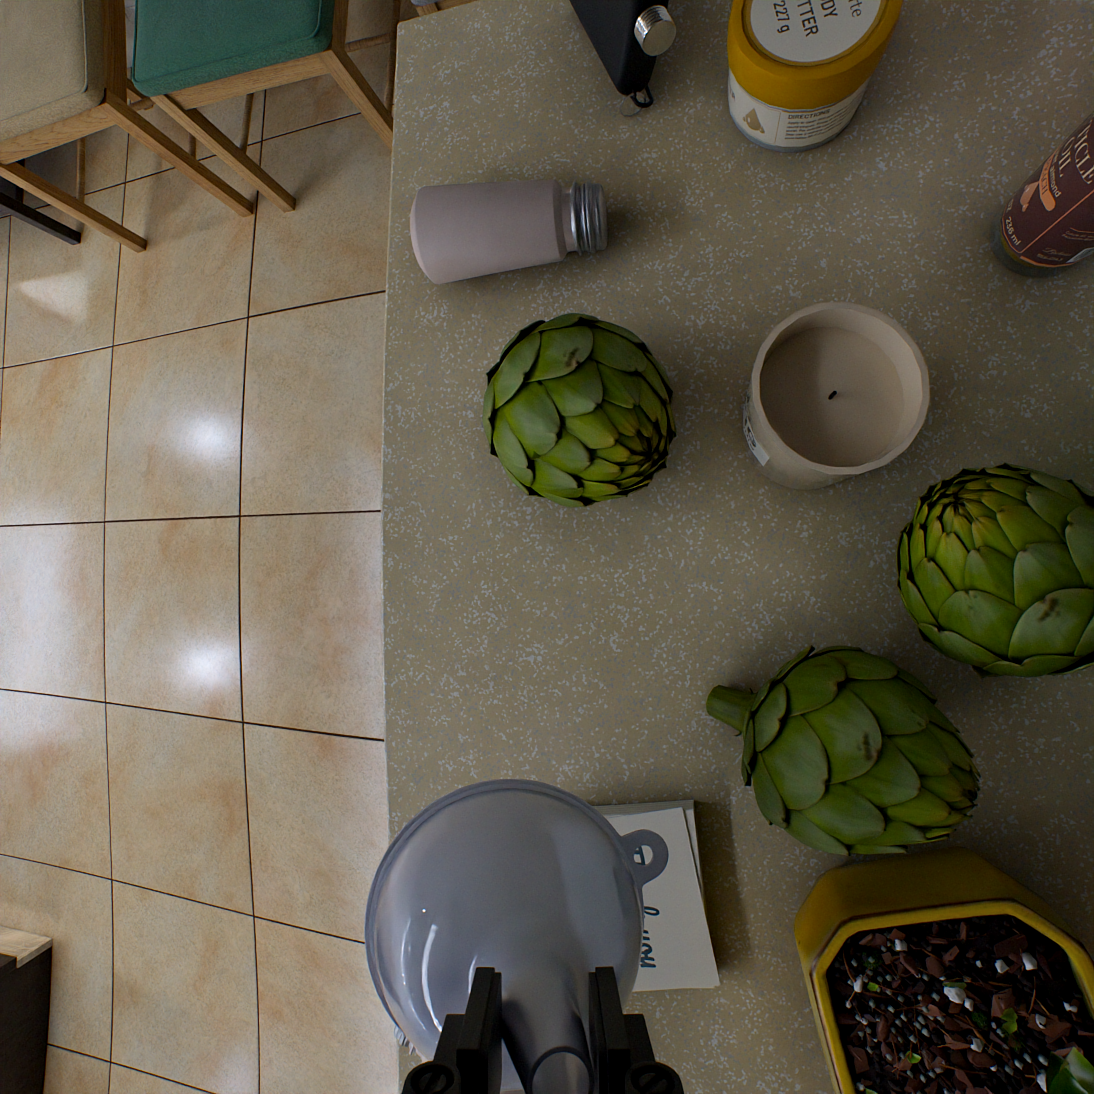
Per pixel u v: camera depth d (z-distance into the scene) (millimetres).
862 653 248
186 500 1536
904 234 294
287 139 1494
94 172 1696
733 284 319
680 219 327
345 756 1384
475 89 364
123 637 1590
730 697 296
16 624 1722
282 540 1446
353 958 1369
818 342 245
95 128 1165
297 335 1455
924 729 216
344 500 1401
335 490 1409
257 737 1454
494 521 351
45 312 1731
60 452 1687
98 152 1694
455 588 356
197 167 1320
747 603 313
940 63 291
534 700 342
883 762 211
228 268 1528
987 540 206
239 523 1485
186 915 1511
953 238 288
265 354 1480
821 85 256
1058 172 228
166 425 1566
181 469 1545
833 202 304
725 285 320
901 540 269
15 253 1782
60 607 1667
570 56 347
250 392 1489
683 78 328
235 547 1485
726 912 309
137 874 1562
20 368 1754
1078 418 270
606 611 333
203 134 1167
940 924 229
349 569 1392
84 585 1640
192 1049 1496
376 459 1382
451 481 359
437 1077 115
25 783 1694
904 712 218
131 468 1598
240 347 1504
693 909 300
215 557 1503
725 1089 305
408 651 363
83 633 1636
